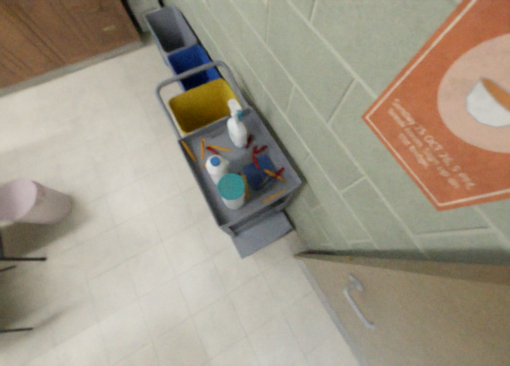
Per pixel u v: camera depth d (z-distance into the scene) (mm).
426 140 417
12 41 1852
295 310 1574
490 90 301
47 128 2065
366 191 666
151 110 2155
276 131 1115
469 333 387
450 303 392
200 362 1459
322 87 625
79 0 1844
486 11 271
